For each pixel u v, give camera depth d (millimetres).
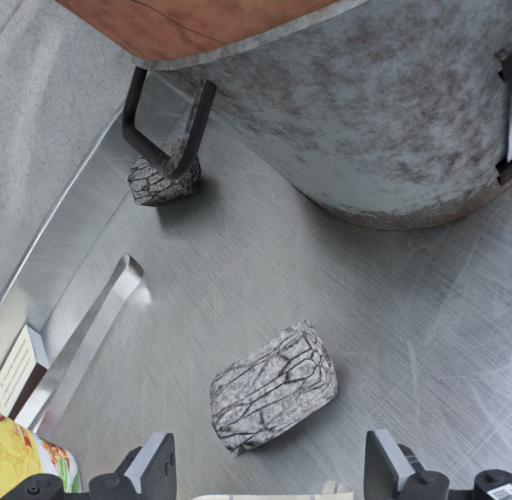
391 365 222
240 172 372
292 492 221
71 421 359
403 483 104
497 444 169
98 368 369
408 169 191
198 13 132
